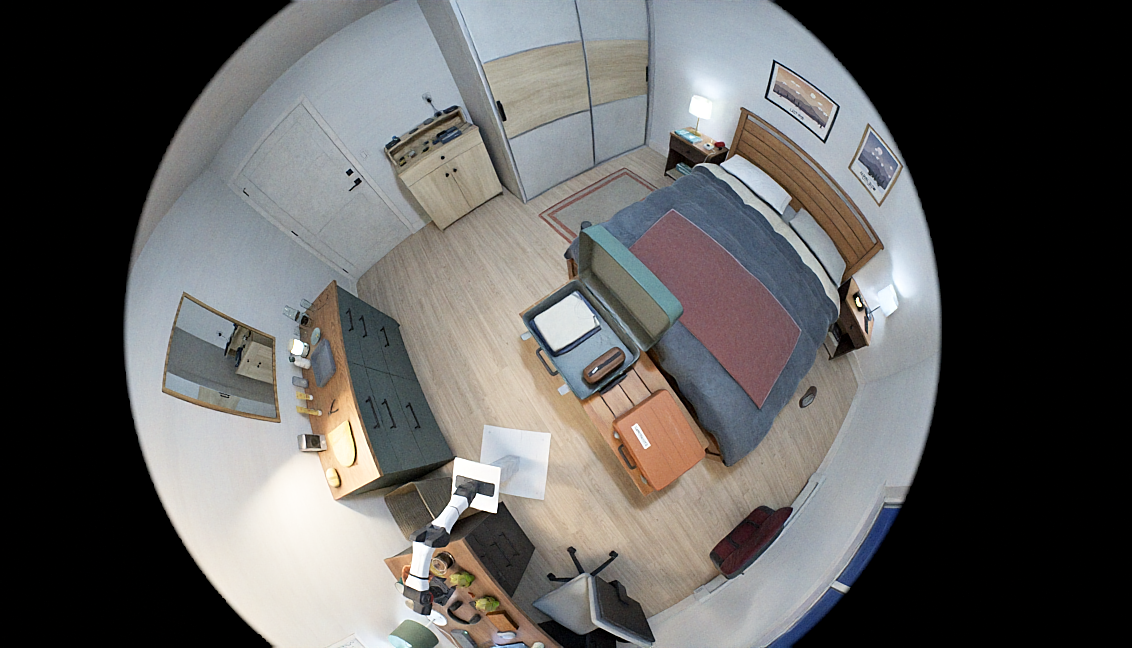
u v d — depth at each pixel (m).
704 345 1.045
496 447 1.675
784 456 1.131
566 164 2.214
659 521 1.268
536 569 1.299
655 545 1.201
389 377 1.532
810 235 0.976
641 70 1.421
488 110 1.429
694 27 0.594
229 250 0.771
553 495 1.497
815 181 0.807
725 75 0.855
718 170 1.352
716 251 1.171
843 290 0.933
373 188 1.876
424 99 1.429
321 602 0.310
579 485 1.489
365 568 0.708
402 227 2.471
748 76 0.674
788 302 0.996
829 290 0.881
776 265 1.058
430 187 1.950
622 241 1.334
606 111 1.817
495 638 0.591
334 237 2.000
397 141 1.532
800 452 1.079
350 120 1.198
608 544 1.286
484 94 1.263
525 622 0.632
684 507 1.259
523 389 1.791
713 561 0.942
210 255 0.573
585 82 1.427
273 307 1.165
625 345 1.263
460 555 0.826
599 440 1.568
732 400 0.926
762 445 1.236
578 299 1.347
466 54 0.935
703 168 1.394
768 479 1.118
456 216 2.395
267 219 1.265
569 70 1.278
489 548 0.990
